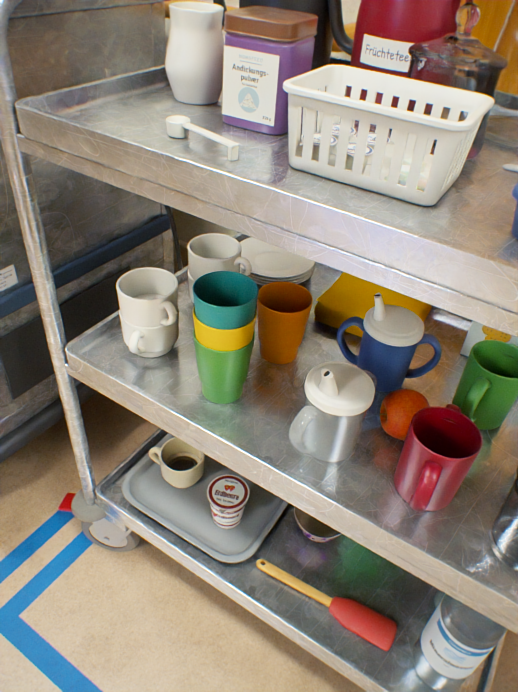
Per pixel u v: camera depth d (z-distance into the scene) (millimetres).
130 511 954
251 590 859
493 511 615
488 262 356
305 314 731
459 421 602
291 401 729
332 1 656
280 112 566
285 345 756
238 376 685
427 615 847
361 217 391
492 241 424
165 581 1078
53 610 1018
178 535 924
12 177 594
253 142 560
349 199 466
